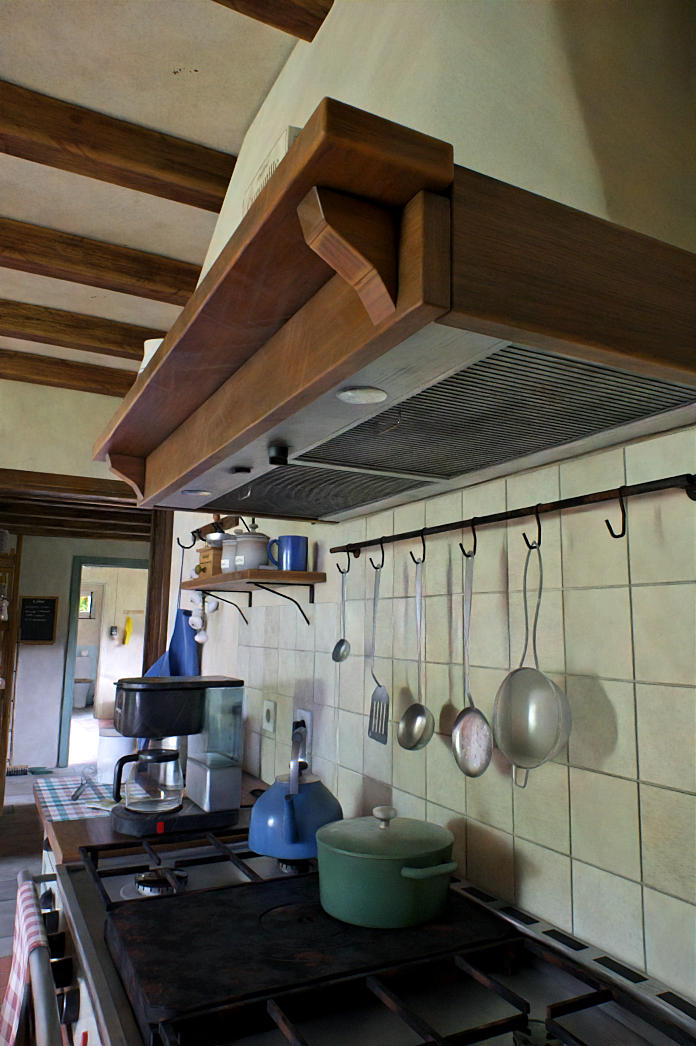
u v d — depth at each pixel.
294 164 0.591
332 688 1.800
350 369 0.741
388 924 1.052
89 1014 0.991
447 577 1.393
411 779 1.450
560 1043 0.814
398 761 1.498
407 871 1.045
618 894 0.977
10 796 5.716
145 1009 0.849
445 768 1.351
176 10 1.364
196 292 0.858
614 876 0.986
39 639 6.961
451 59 0.683
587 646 1.064
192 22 1.390
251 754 2.268
